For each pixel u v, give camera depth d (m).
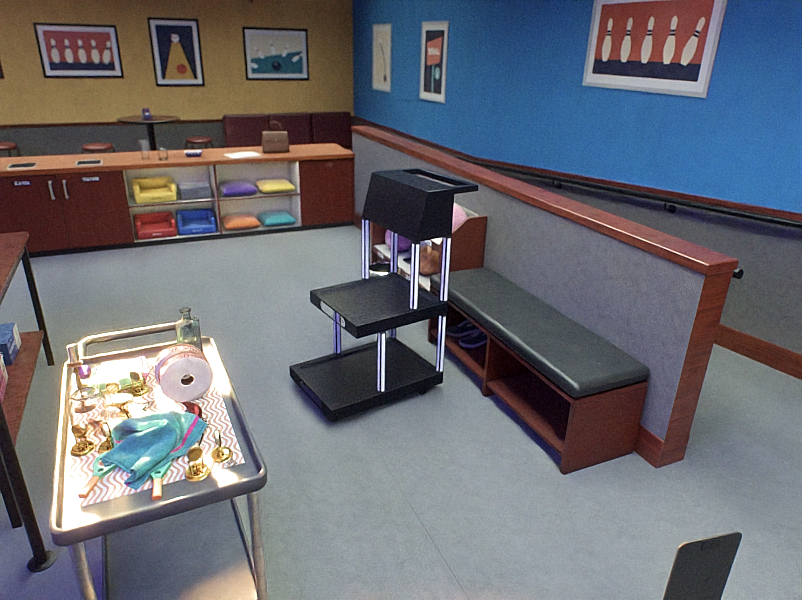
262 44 8.504
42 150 7.901
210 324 3.750
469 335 3.391
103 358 1.811
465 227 3.502
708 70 3.576
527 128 5.324
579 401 2.368
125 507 1.254
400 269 3.920
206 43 8.214
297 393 3.039
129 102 8.104
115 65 7.868
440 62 6.601
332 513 2.272
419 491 2.394
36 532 1.968
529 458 2.603
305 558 2.071
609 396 2.436
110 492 1.293
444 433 2.756
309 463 2.538
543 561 2.083
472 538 2.173
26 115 7.682
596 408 2.423
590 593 1.965
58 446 1.401
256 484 1.322
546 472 2.519
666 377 2.440
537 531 2.211
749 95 3.376
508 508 2.318
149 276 4.479
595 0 4.335
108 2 7.583
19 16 7.271
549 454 2.631
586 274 2.804
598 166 4.568
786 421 2.913
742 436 2.791
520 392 2.929
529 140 5.322
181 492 1.300
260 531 1.408
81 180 4.707
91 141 8.095
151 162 4.914
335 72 9.081
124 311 3.898
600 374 2.412
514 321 2.858
